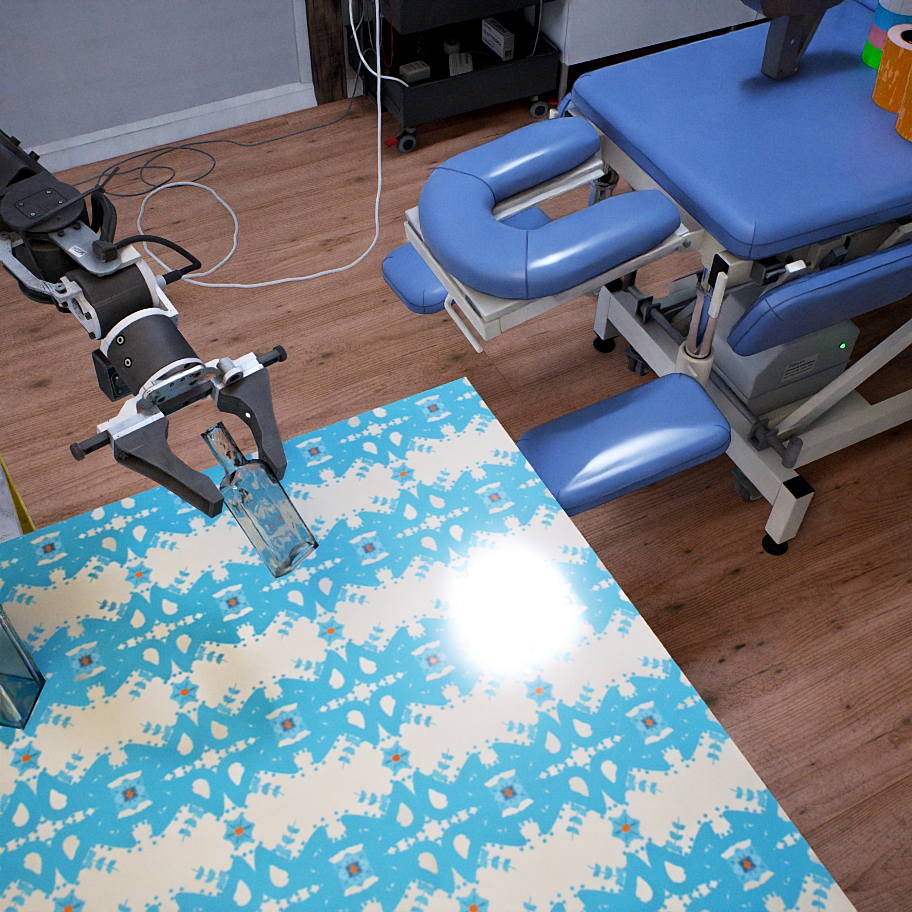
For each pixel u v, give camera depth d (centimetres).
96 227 86.5
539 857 74.7
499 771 78.9
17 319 224.9
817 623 178.1
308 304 229.2
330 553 91.7
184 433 204.1
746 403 189.8
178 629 86.5
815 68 160.9
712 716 82.1
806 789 158.8
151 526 93.3
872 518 193.0
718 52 163.6
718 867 74.4
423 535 93.1
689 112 151.9
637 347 205.5
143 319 78.0
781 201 138.1
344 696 82.8
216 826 75.8
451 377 215.2
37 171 84.9
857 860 151.7
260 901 72.4
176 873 73.5
